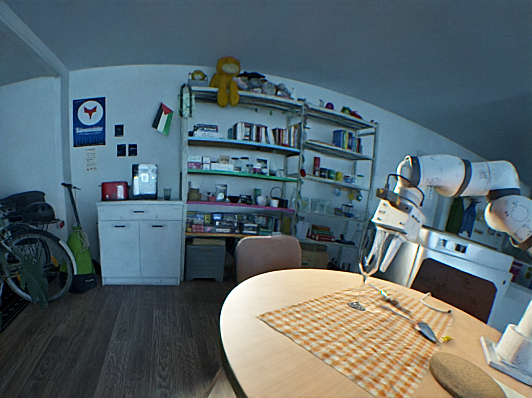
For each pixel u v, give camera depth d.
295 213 2.436
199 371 1.499
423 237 0.910
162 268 2.601
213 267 2.739
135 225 2.412
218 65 1.892
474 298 0.673
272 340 0.467
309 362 0.402
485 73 0.752
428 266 0.868
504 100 0.865
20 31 1.202
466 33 0.570
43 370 1.484
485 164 0.268
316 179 2.407
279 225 2.759
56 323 1.997
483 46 0.578
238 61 1.833
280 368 0.392
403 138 2.292
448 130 1.882
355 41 1.135
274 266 1.017
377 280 0.816
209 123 2.547
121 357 1.622
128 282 2.720
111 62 2.141
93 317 2.090
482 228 2.643
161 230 2.428
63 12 1.172
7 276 2.128
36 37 1.428
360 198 2.395
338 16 0.935
